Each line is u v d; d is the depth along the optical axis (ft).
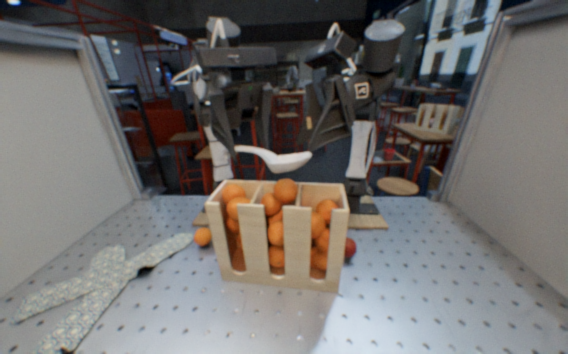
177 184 9.251
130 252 2.265
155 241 2.407
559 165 1.691
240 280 1.867
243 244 1.667
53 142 2.210
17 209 1.927
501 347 1.376
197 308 1.708
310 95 1.388
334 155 12.479
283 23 22.960
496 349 1.367
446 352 1.362
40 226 2.099
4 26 1.746
